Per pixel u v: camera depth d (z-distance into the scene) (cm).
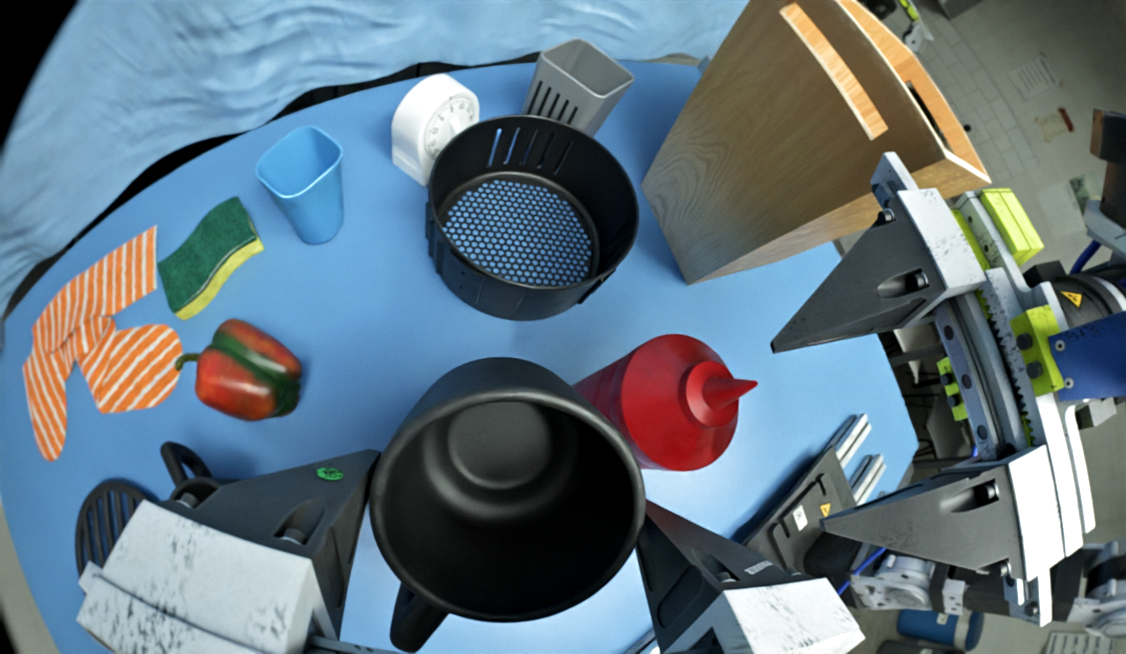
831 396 59.0
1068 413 9.2
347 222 28.8
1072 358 8.2
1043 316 9.1
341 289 28.1
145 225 15.4
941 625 180.6
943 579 28.0
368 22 22.8
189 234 19.1
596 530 14.1
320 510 6.7
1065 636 126.6
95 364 11.4
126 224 13.6
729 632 8.3
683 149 37.4
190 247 17.9
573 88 30.6
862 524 11.3
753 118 28.3
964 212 12.1
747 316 52.3
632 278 44.0
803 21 24.5
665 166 41.2
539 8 34.1
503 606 11.6
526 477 17.4
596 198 39.8
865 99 39.3
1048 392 8.9
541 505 16.9
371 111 30.5
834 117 22.4
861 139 21.6
